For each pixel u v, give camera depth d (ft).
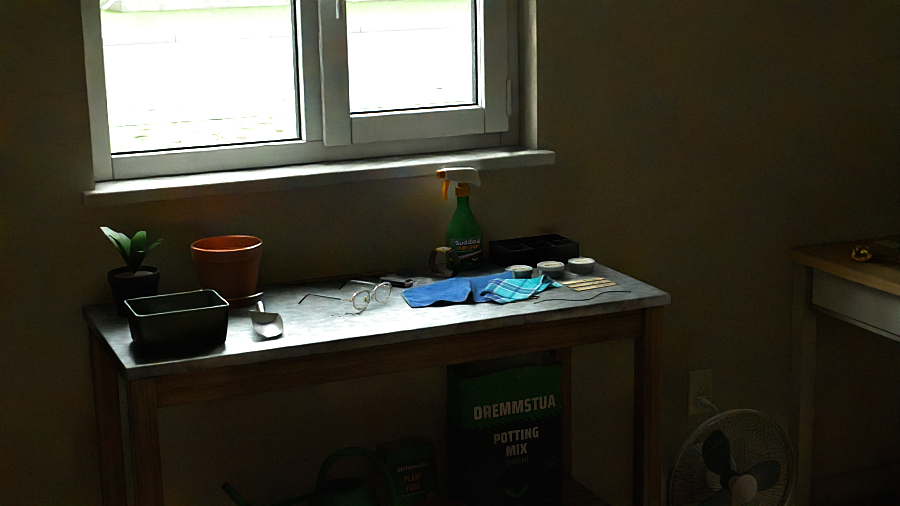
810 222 11.864
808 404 11.599
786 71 11.468
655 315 9.516
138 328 8.316
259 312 8.910
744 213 11.583
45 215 9.383
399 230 10.407
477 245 10.225
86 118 9.362
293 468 10.452
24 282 9.416
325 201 10.136
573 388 11.270
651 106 11.038
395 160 10.392
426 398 10.771
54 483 9.767
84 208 9.474
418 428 10.795
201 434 10.117
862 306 10.791
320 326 8.877
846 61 11.682
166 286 9.801
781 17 11.347
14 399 9.544
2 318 9.406
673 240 11.364
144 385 8.219
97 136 9.690
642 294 9.469
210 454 10.174
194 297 8.807
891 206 12.170
